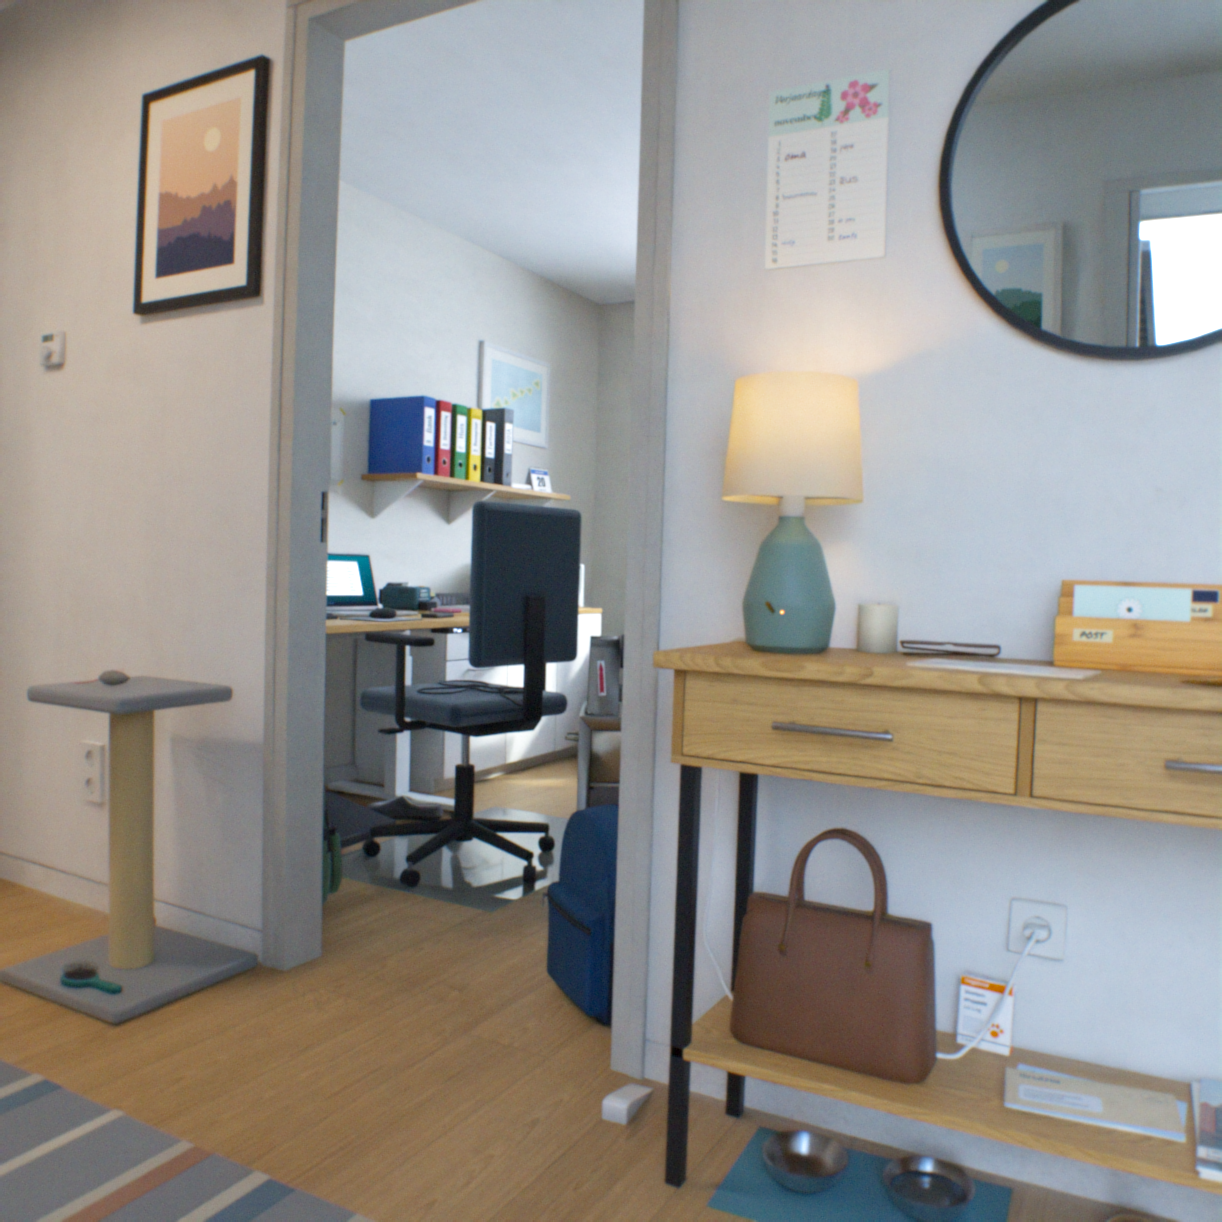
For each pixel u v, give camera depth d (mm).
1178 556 1424
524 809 3907
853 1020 1430
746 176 1727
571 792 4233
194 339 2392
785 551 1499
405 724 2920
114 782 2152
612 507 5957
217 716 2369
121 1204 1393
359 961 2347
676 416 1796
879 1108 1358
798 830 1700
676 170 1789
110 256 2544
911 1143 1613
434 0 2119
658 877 1826
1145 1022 1449
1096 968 1481
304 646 2287
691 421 1783
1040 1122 1298
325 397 2309
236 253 2297
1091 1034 1484
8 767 2788
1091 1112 1306
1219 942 1403
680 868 1496
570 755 5061
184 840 2434
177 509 2427
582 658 5007
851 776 1364
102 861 2590
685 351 1786
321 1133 1617
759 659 1391
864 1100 1368
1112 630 1368
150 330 2469
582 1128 1665
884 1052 1404
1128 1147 1237
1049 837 1512
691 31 1771
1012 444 1530
